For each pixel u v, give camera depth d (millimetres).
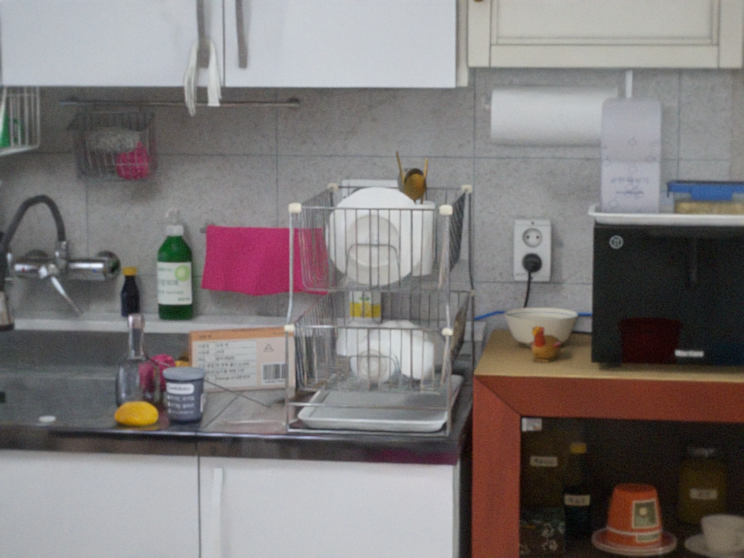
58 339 3570
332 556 3017
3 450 3075
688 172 3442
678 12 3123
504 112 3252
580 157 3468
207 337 3350
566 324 3241
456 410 3207
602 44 3145
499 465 3072
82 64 3286
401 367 2999
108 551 3074
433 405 3236
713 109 3418
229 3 3230
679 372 3040
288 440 2983
